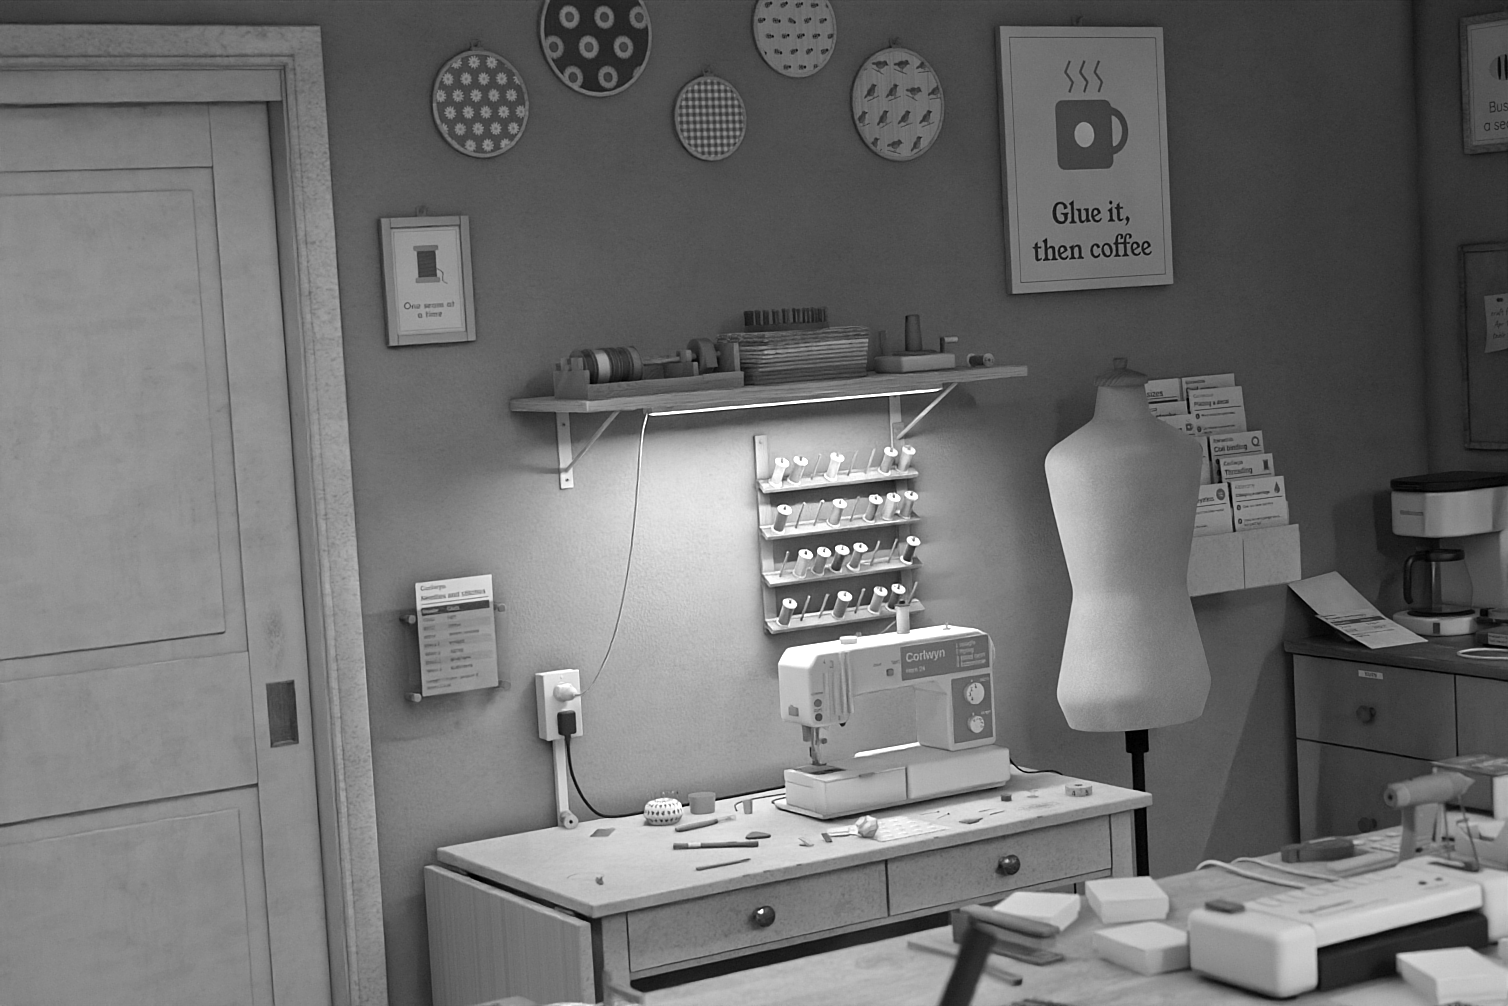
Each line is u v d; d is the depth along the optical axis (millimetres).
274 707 4252
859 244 4737
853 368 4490
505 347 4360
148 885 4131
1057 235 4958
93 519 4059
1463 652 4987
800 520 4692
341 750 4219
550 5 4370
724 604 4613
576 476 4443
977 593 4914
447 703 4329
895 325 4787
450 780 4338
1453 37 5377
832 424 4721
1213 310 5203
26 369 3993
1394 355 5481
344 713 4218
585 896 3899
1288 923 2600
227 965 4208
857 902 4135
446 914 4232
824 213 4693
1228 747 5273
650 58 4487
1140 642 4695
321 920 4291
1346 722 5173
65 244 4018
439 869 4261
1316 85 5329
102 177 4050
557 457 4421
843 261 4720
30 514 4006
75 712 4055
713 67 4555
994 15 4880
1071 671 4719
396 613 4273
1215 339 5209
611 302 4465
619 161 4462
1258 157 5251
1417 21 5457
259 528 4205
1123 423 4707
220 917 4198
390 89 4229
